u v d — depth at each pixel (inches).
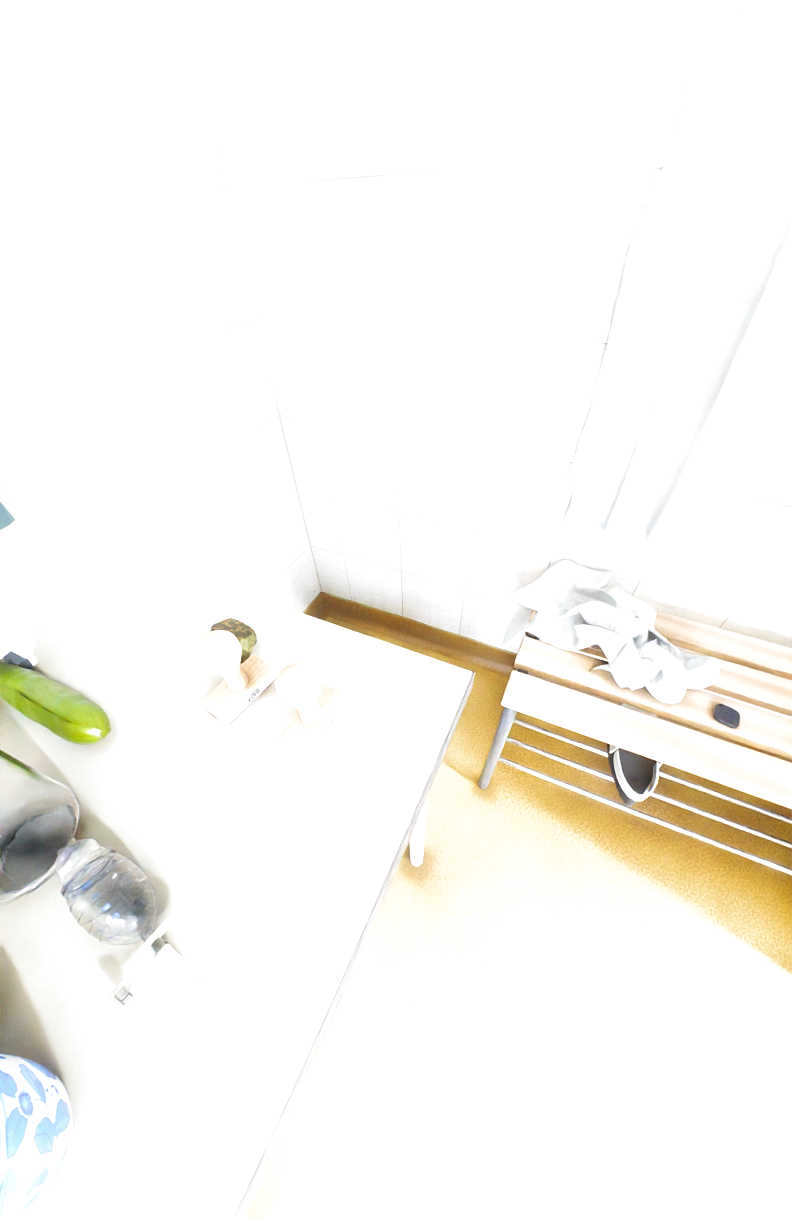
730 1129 23.48
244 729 12.58
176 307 25.69
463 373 28.30
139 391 25.38
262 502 39.36
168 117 21.08
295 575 48.48
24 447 20.75
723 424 22.65
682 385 22.24
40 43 15.16
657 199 17.11
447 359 28.08
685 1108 24.41
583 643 28.43
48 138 16.98
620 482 27.17
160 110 20.59
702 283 18.42
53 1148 5.92
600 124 17.32
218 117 22.95
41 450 21.52
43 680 12.55
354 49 18.60
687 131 15.19
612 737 24.99
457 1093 25.64
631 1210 21.43
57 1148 6.03
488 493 34.22
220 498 34.42
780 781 22.61
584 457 26.73
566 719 25.93
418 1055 27.05
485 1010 28.62
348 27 18.04
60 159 17.71
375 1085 26.04
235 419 33.20
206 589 17.19
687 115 15.92
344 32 18.23
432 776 11.57
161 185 22.21
